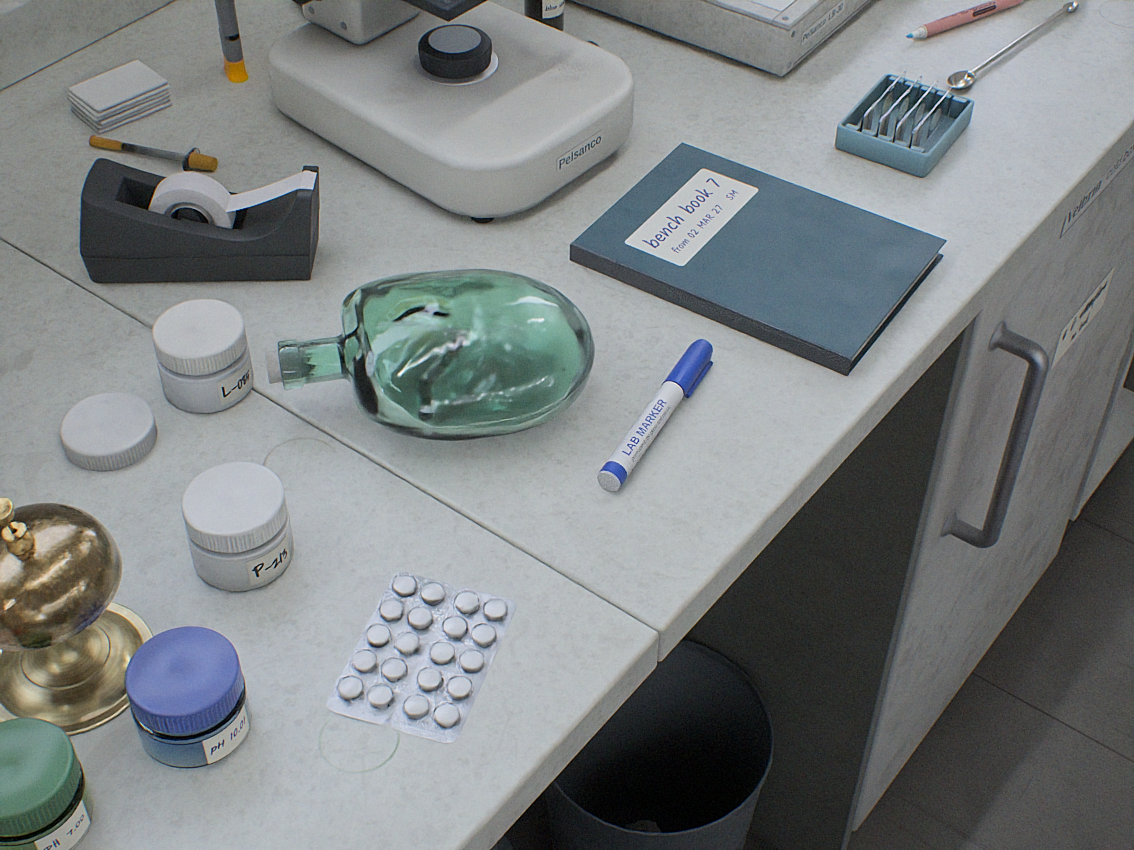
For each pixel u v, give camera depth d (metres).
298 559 0.866
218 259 1.025
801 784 1.653
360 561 0.865
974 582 1.629
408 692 0.800
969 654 1.790
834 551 1.411
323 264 1.057
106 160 1.034
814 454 0.928
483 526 0.888
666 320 1.017
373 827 0.744
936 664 1.655
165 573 0.858
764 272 1.031
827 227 1.067
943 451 1.281
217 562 0.832
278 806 0.752
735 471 0.917
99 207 1.001
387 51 1.152
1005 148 1.163
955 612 1.616
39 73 1.231
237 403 0.957
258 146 1.159
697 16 1.237
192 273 1.034
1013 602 1.880
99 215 1.004
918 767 1.836
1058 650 1.963
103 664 0.799
